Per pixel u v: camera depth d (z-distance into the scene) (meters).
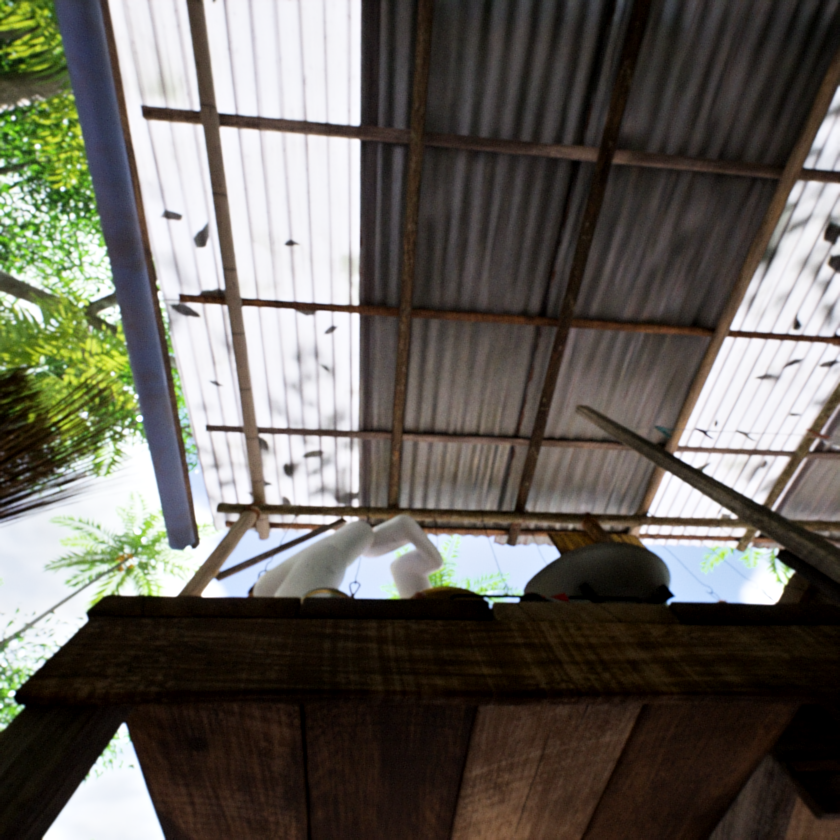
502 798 0.518
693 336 1.816
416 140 1.356
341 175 1.475
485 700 0.314
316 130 1.378
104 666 0.315
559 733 0.468
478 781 0.500
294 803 0.502
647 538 2.362
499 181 1.496
